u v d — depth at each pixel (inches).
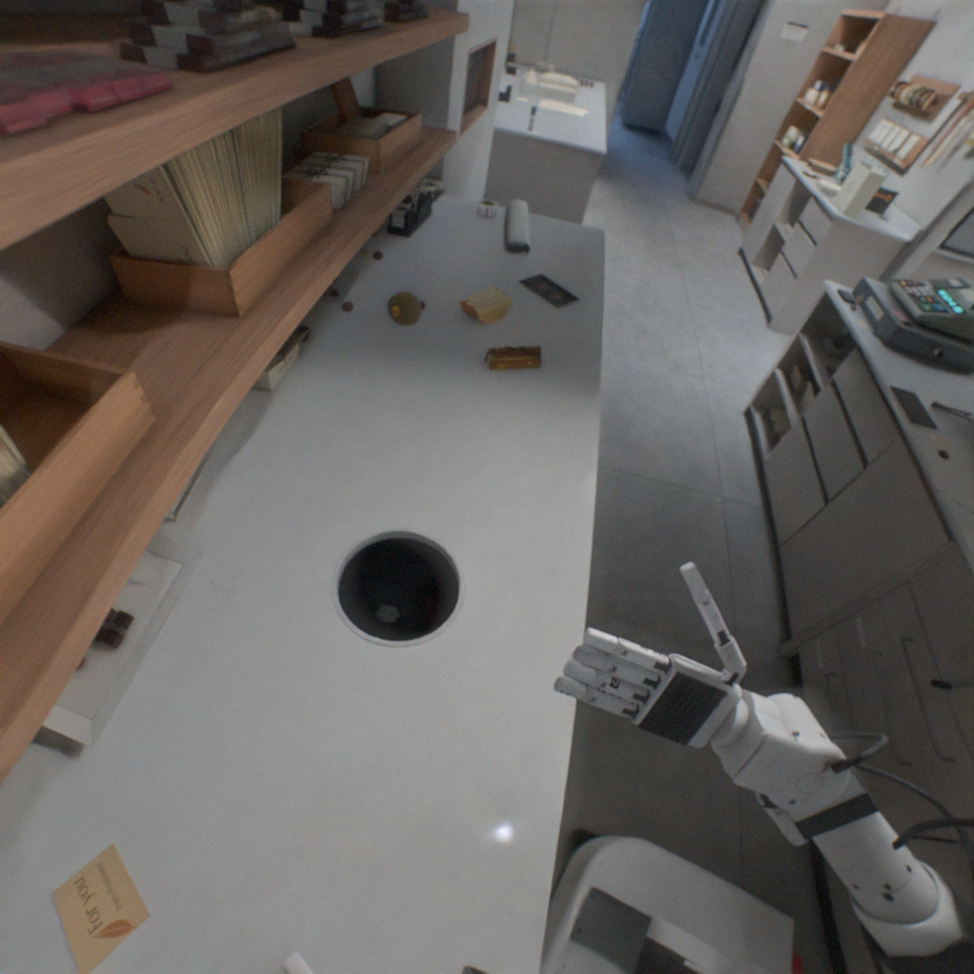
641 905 37.34
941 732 40.67
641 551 78.44
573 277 56.48
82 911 18.41
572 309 52.05
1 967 17.35
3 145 10.23
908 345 63.81
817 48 137.56
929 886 15.49
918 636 45.88
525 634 30.00
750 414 102.64
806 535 71.52
